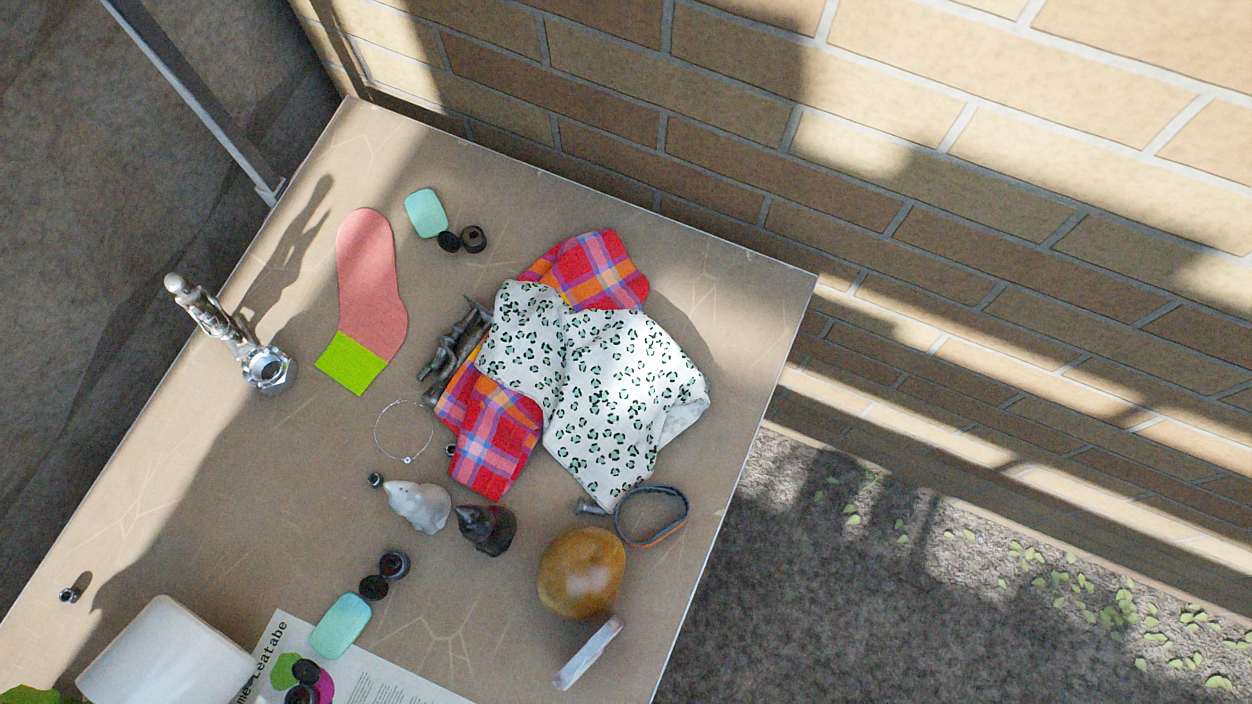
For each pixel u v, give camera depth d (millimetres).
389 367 889
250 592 813
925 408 1222
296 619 805
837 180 800
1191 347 810
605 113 861
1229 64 522
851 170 776
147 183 895
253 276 923
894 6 586
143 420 869
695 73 742
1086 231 718
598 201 954
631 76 785
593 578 749
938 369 1085
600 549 763
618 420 856
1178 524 1225
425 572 819
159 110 856
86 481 978
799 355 1237
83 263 826
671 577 818
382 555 808
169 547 827
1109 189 662
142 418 870
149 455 857
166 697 659
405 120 989
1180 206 647
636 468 836
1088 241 729
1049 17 543
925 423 1276
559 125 922
